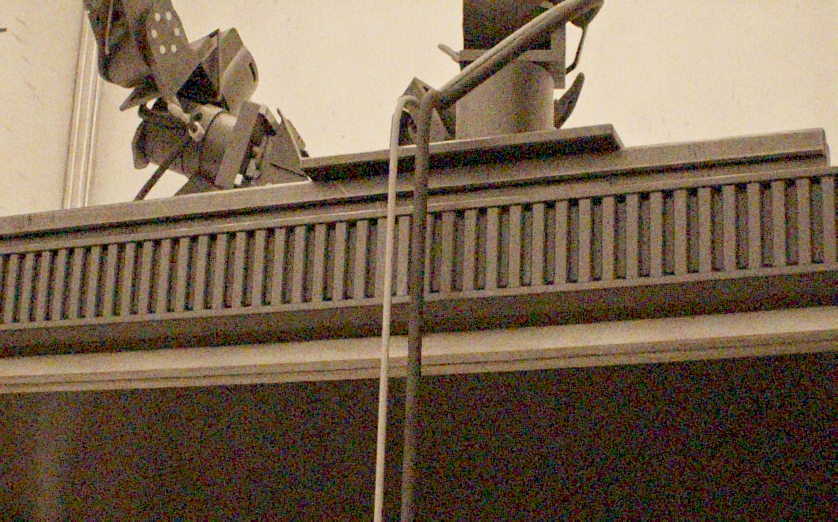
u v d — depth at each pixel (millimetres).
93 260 838
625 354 764
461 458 1227
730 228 694
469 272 743
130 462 1345
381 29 2045
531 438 1140
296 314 780
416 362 711
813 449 1134
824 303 714
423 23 2016
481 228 749
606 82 1890
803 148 732
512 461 1228
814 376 928
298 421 1130
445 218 755
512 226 739
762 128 1788
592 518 1482
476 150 789
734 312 724
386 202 825
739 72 1817
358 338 804
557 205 732
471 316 765
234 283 796
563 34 882
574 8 779
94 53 2189
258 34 2119
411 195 818
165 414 1139
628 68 1880
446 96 782
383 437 709
